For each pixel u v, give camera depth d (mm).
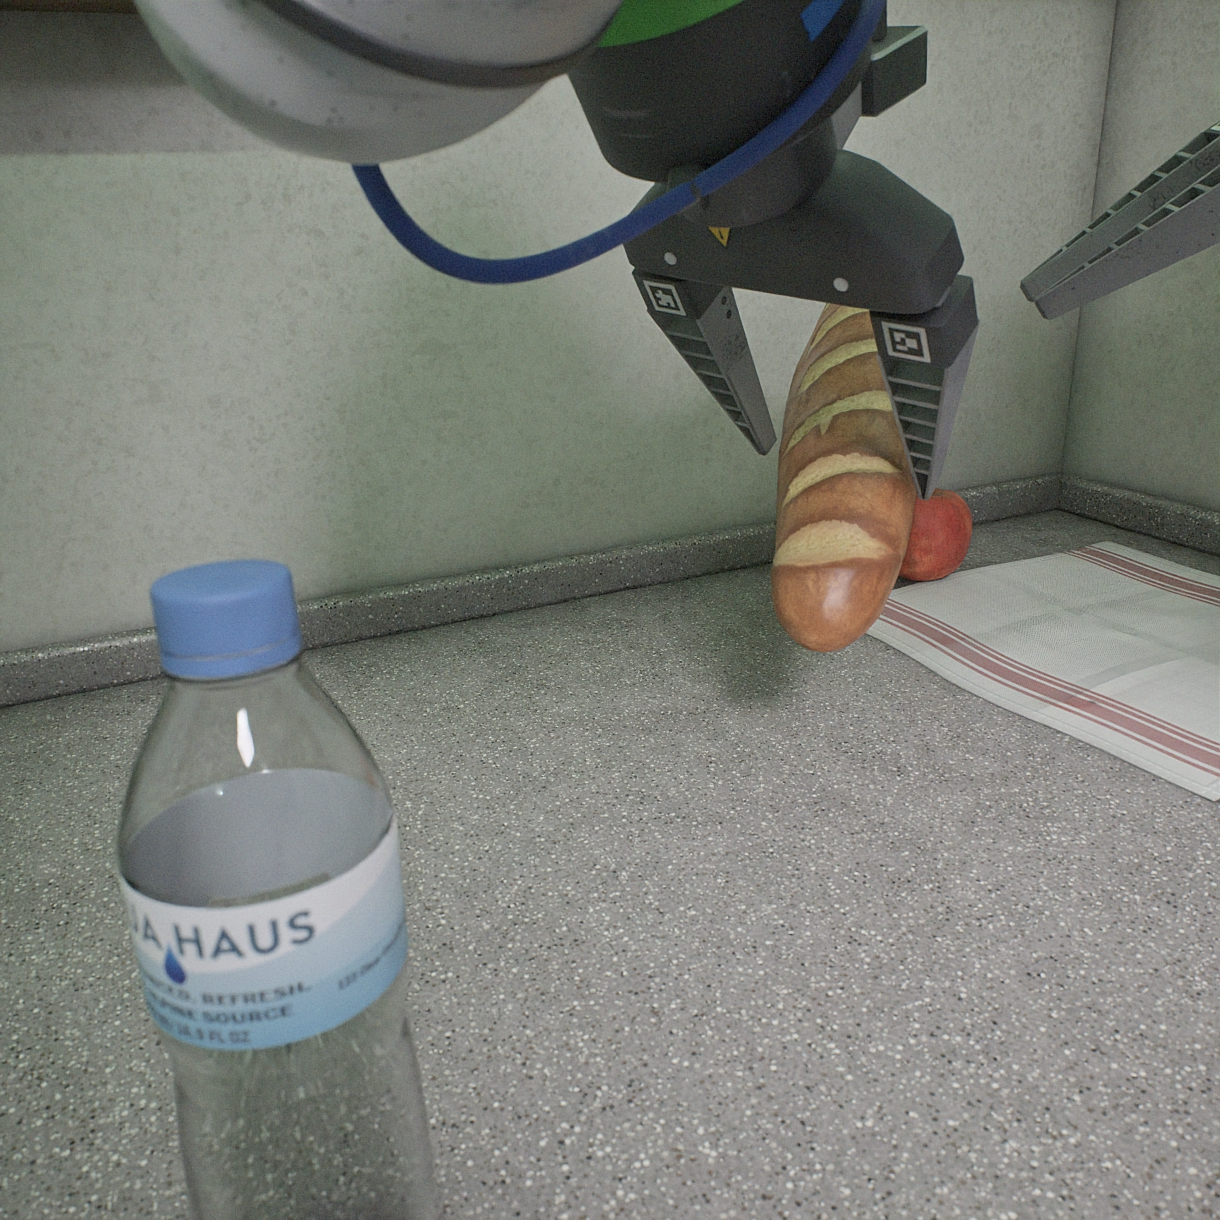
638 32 294
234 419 653
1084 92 838
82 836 496
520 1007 377
